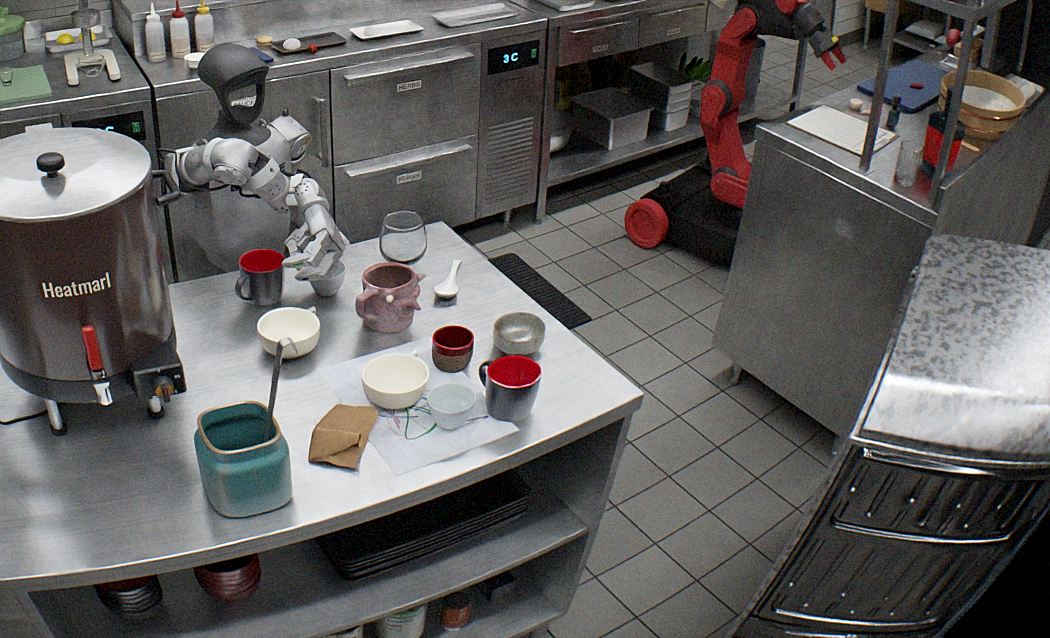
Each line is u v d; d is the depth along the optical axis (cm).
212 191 170.3
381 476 113.4
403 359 134.3
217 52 171.2
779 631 112.8
